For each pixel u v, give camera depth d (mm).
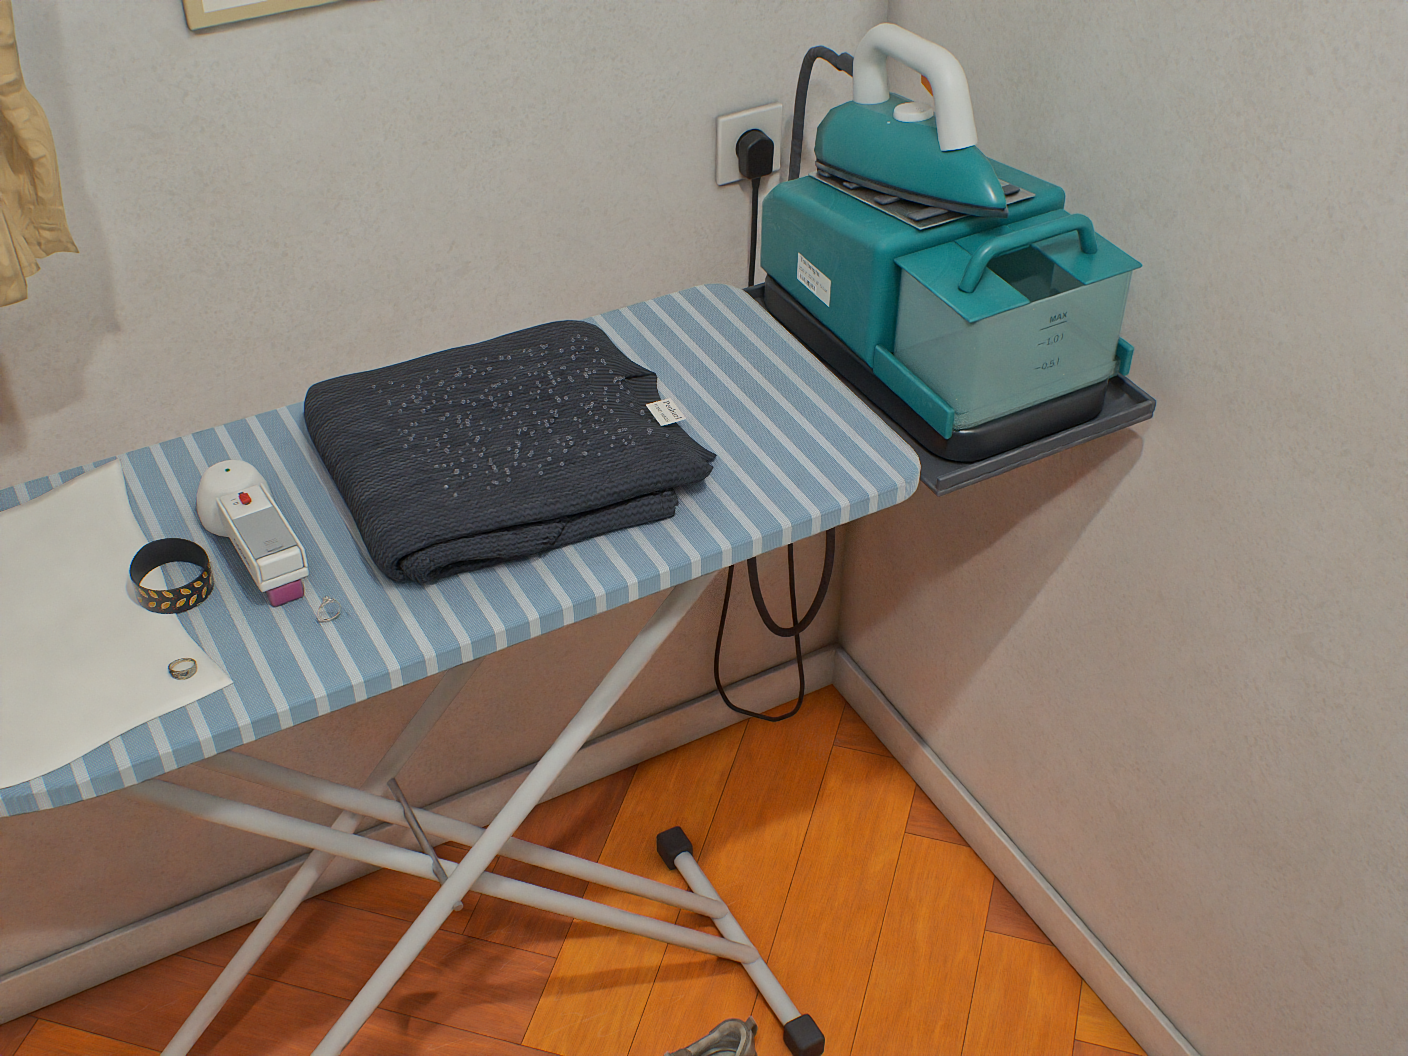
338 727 2061
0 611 1325
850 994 2099
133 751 1212
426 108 1623
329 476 1461
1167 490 1665
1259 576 1582
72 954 2045
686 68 1747
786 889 2224
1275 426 1498
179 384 1666
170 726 1231
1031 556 1928
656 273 1889
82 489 1444
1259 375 1495
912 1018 2073
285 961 2132
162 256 1576
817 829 2303
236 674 1273
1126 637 1810
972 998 2095
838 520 1444
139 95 1474
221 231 1591
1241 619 1626
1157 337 1604
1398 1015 1606
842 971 2125
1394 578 1427
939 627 2181
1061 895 2119
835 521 1443
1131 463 1703
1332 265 1376
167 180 1534
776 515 1423
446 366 1498
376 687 1283
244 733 1242
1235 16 1384
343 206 1640
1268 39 1360
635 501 1401
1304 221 1388
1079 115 1602
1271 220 1421
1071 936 2106
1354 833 1579
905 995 2098
